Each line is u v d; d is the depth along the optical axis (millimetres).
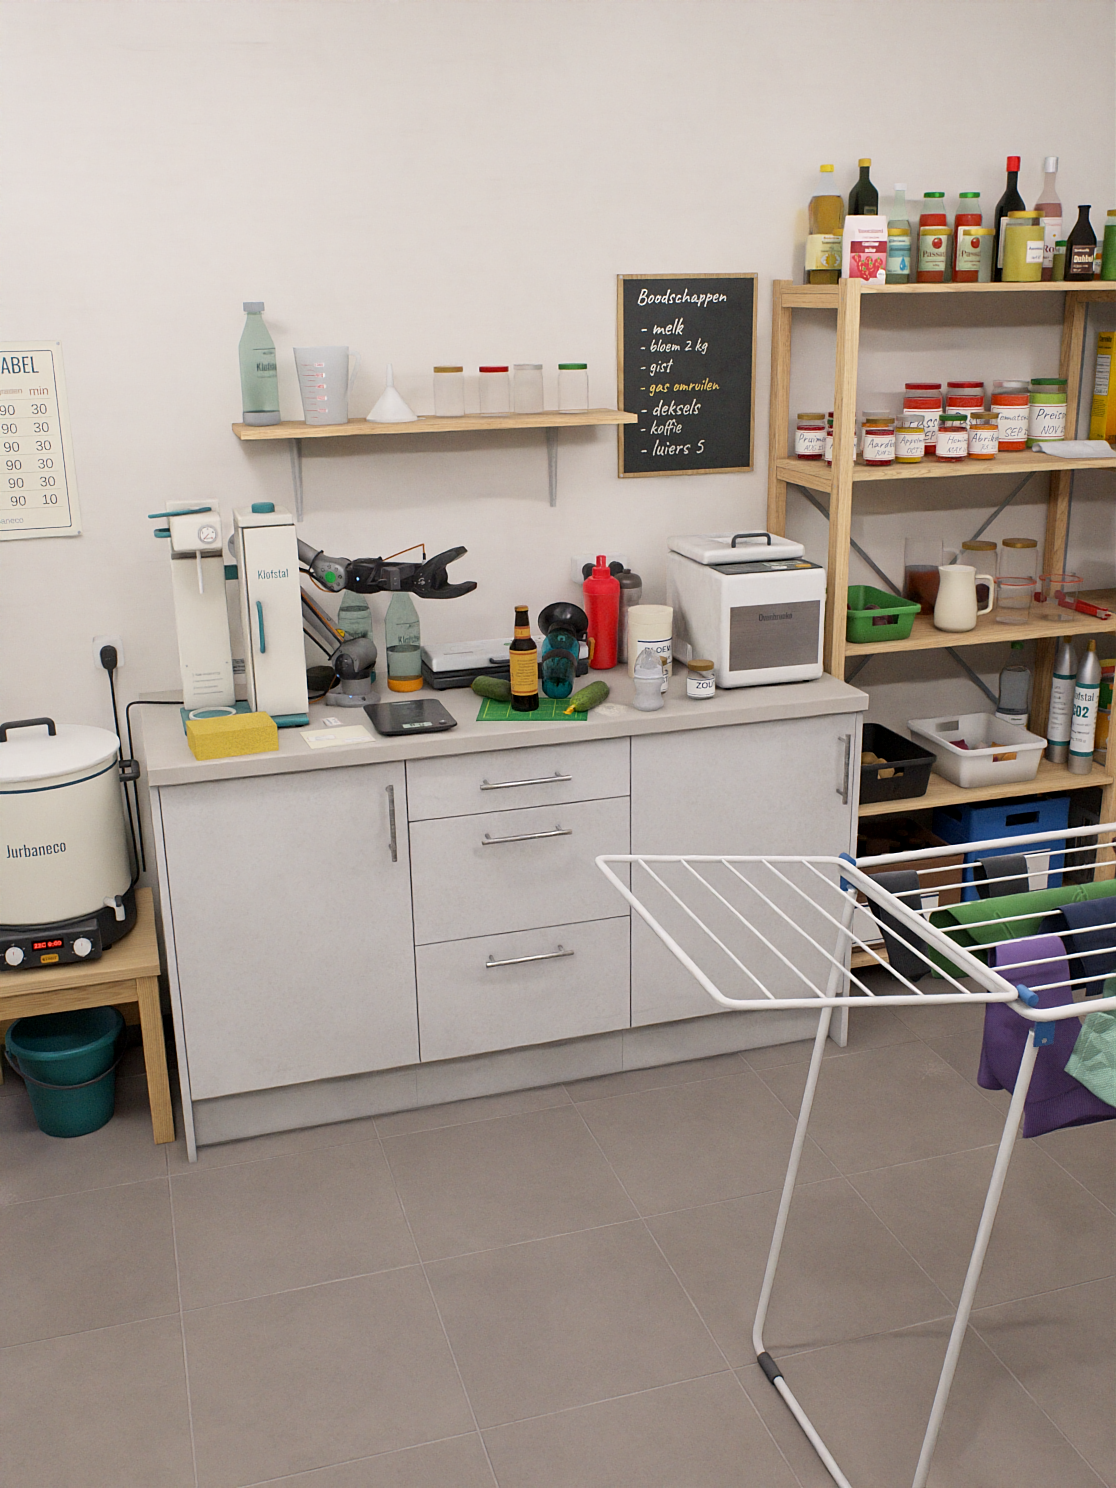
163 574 3339
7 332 3099
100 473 3236
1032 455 3646
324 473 3383
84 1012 3362
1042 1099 2137
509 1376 2511
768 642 3313
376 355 3343
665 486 3644
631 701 3263
